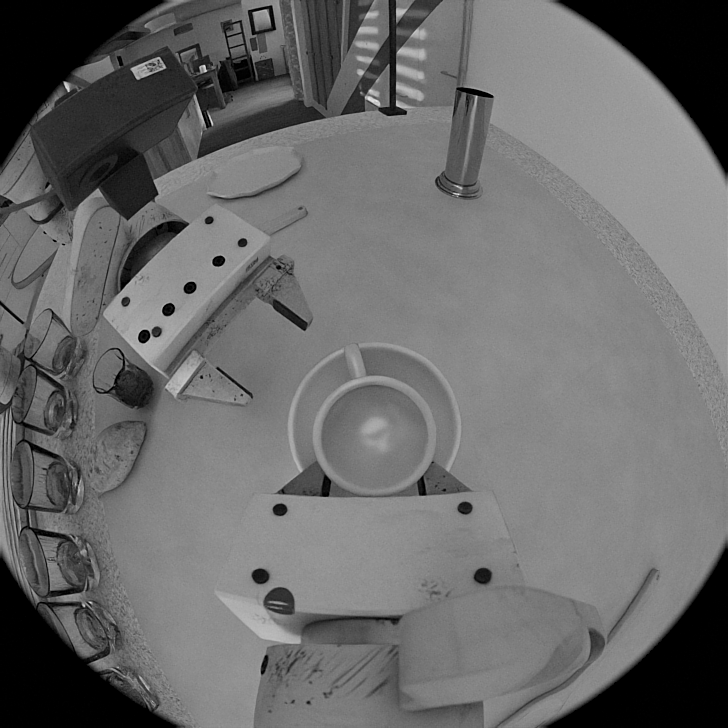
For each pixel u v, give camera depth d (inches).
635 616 5.54
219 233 6.65
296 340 12.80
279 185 18.53
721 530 5.99
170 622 7.29
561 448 10.17
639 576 6.84
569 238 15.57
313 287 14.04
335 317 13.23
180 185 20.68
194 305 6.01
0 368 9.00
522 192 17.74
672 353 11.63
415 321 12.98
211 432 11.11
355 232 15.68
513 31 13.07
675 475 8.63
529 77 16.16
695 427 9.46
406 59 36.24
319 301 13.65
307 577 3.29
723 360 10.35
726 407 9.49
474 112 11.83
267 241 6.98
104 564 8.13
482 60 19.15
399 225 15.84
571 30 8.34
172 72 2.40
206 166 21.81
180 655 6.52
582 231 16.00
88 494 9.64
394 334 12.73
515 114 20.95
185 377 6.21
